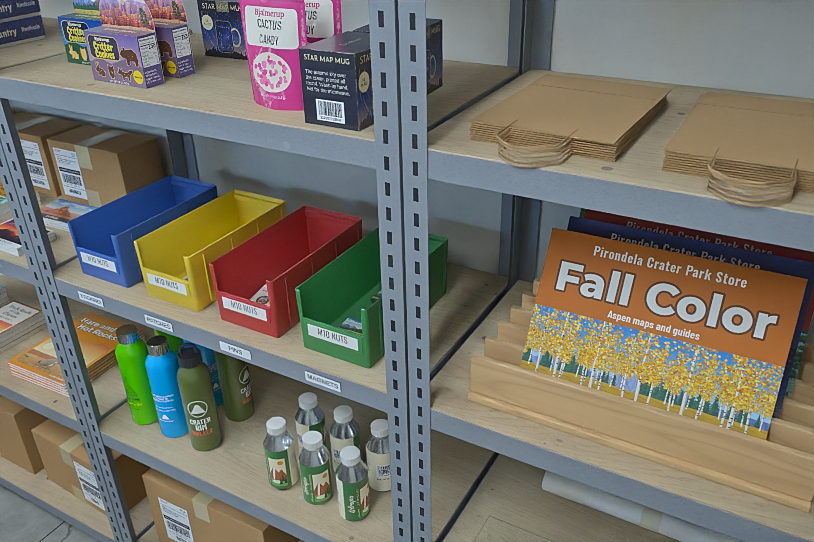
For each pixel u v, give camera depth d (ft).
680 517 3.358
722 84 3.873
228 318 4.632
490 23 4.366
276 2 3.531
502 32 4.353
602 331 3.657
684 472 3.427
